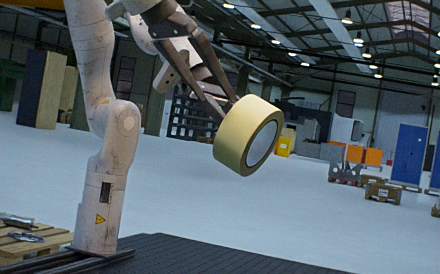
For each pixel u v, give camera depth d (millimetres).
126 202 9300
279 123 1165
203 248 2089
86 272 1539
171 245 2048
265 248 7579
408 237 10587
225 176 16694
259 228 9027
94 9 1548
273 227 9337
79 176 11333
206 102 1231
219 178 15819
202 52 1052
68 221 7103
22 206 7462
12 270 1370
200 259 1917
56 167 12055
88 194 1633
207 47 1053
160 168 15757
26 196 8209
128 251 1750
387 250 8865
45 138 18883
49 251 5129
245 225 9088
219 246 2169
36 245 5000
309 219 10903
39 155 13681
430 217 14728
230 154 1116
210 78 1282
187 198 10966
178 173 15268
